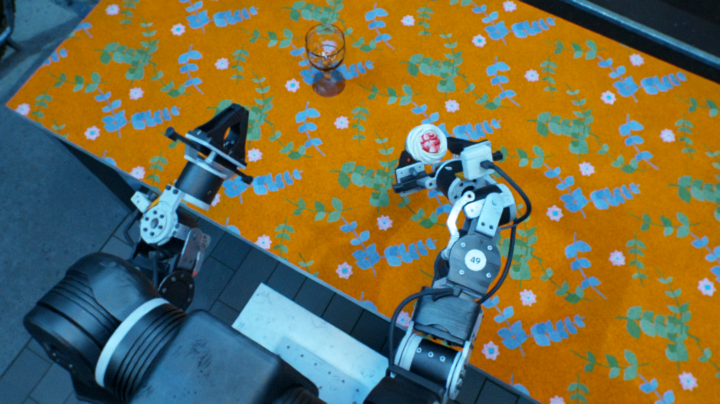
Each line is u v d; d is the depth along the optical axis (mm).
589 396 964
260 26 1250
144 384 491
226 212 1089
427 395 613
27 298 1771
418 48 1227
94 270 558
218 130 775
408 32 1243
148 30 1246
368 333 1733
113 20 1256
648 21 1814
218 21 1255
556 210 1089
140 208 805
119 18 1258
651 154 1132
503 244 1064
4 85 2058
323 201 1097
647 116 1164
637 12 1826
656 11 1829
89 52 1225
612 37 1354
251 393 487
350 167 1123
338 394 1209
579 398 963
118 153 1136
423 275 1042
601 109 1170
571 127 1155
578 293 1029
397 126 1157
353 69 1208
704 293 1029
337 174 1118
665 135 1148
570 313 1016
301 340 1261
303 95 1184
